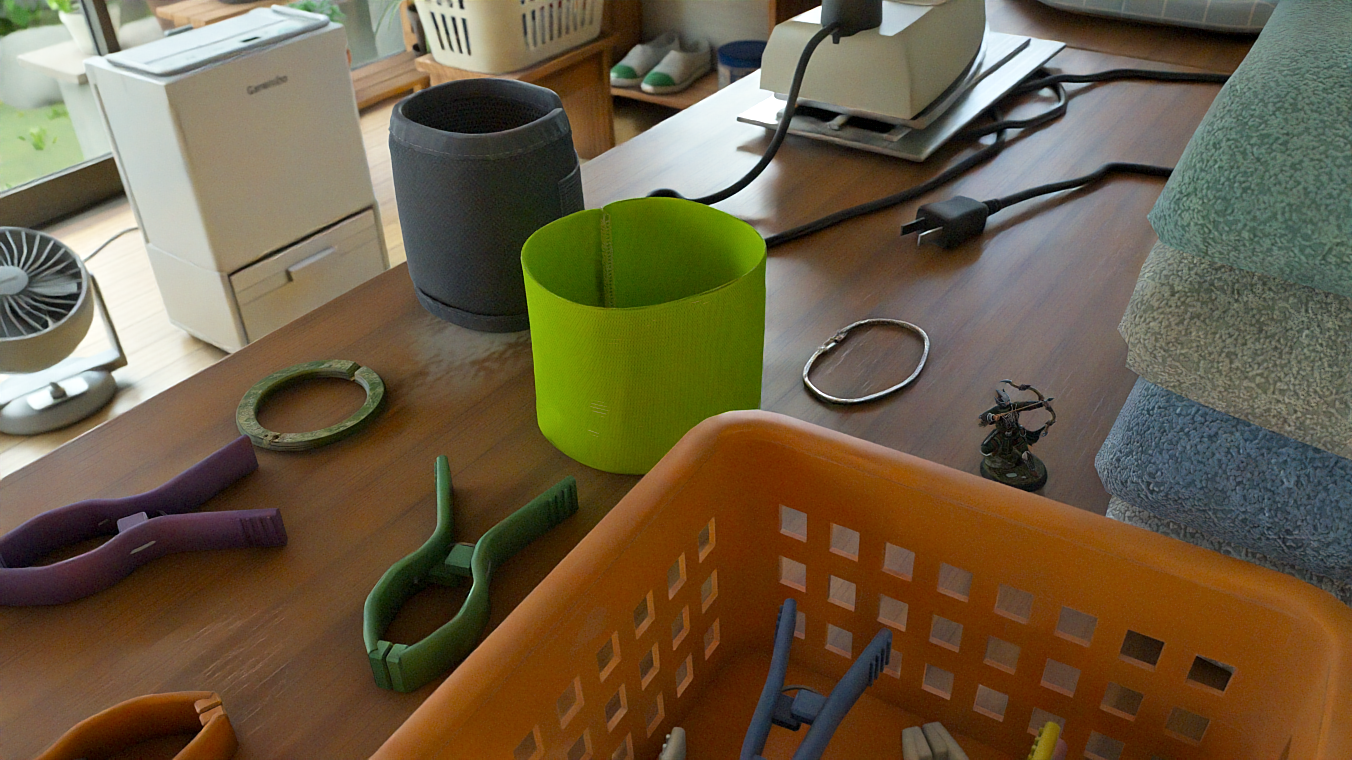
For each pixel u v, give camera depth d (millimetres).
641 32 2913
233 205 1758
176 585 382
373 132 2782
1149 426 321
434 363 494
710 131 715
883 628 296
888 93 641
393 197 2449
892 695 324
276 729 329
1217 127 277
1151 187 624
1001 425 402
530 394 472
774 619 337
